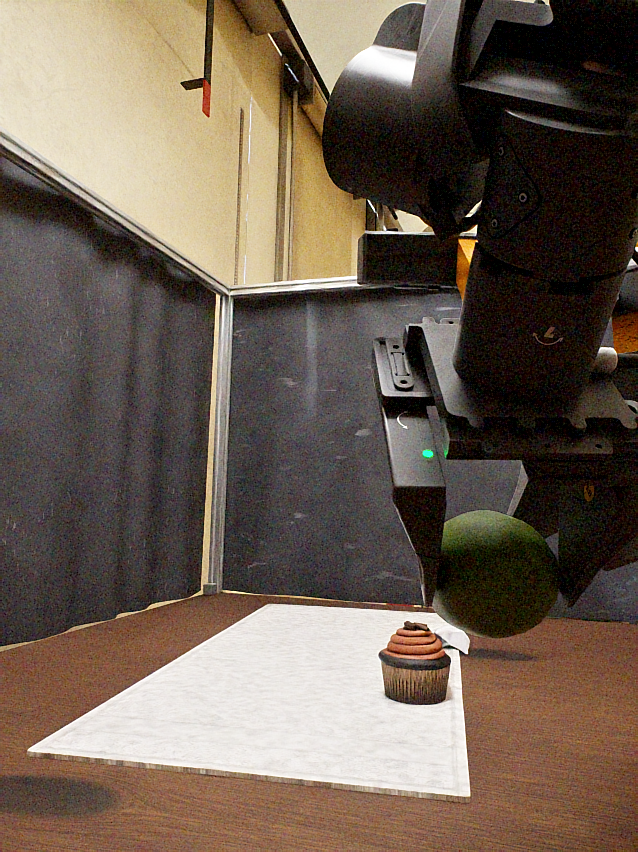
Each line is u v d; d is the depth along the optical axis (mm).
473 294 262
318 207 2223
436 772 439
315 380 1227
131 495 1013
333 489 1194
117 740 481
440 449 1144
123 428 976
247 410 1267
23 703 570
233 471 1264
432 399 301
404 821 380
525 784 433
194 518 1178
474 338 267
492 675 696
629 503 273
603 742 513
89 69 1133
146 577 1031
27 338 810
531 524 397
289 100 2008
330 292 1237
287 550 1209
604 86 218
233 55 1651
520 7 231
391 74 252
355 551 1160
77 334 883
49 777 426
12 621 782
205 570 1488
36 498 812
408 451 280
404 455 278
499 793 419
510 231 234
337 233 2415
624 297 399
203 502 1238
